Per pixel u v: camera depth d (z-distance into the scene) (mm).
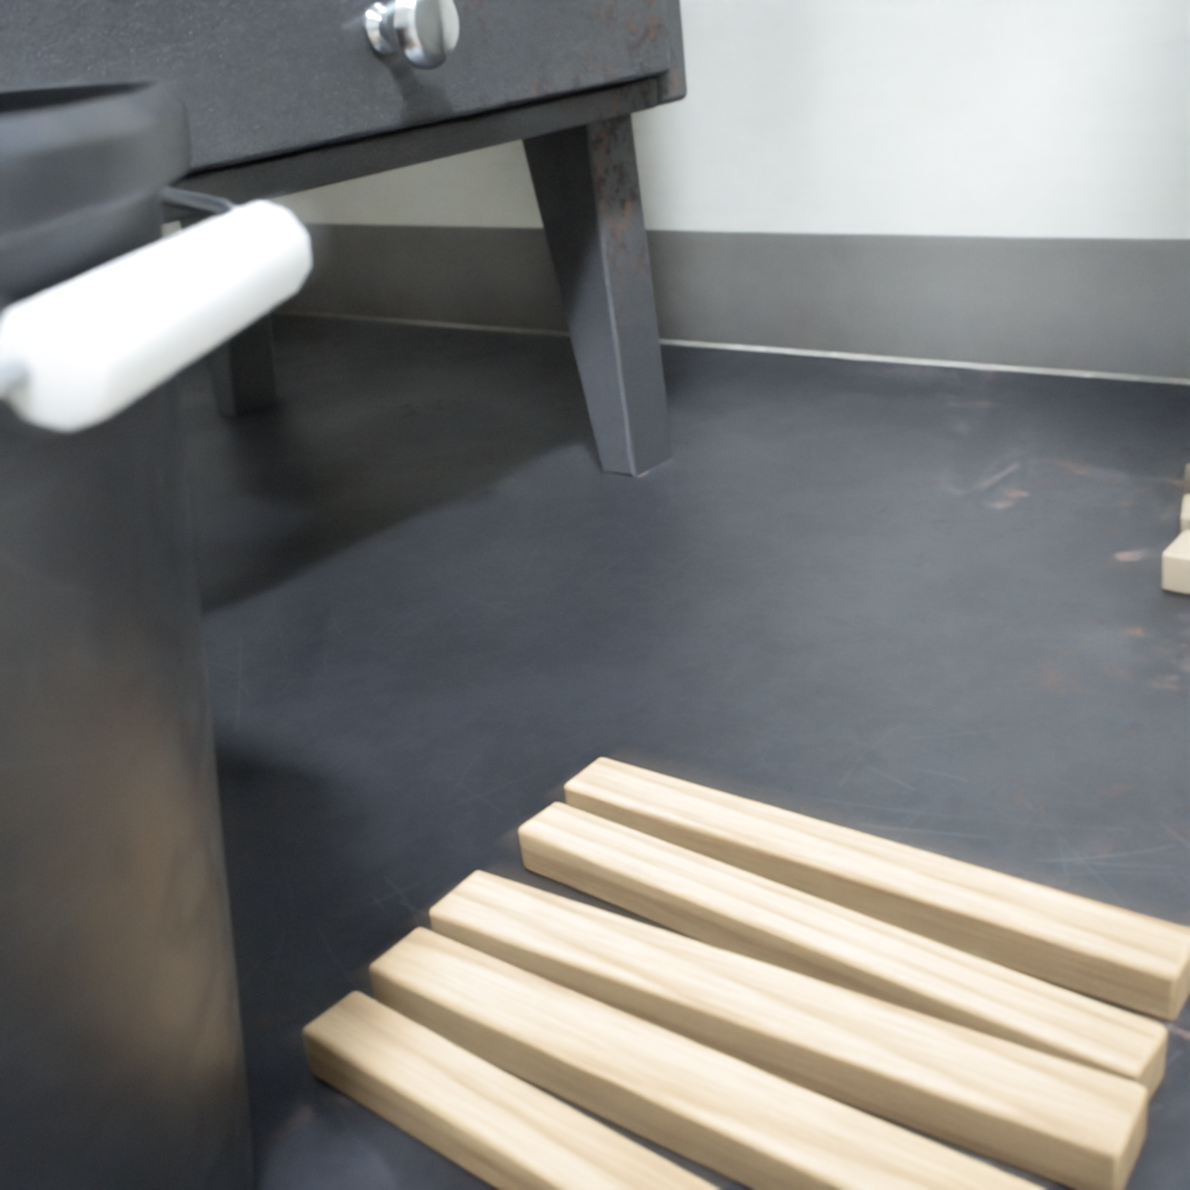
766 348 1051
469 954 400
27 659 221
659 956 390
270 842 496
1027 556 648
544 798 502
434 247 1228
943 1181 309
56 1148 249
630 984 382
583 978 392
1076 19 837
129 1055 264
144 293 200
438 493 822
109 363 186
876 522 707
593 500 782
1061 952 379
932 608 609
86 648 235
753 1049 364
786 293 1025
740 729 532
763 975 378
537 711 563
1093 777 476
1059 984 383
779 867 431
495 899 423
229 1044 317
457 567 713
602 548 715
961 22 880
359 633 652
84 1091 253
